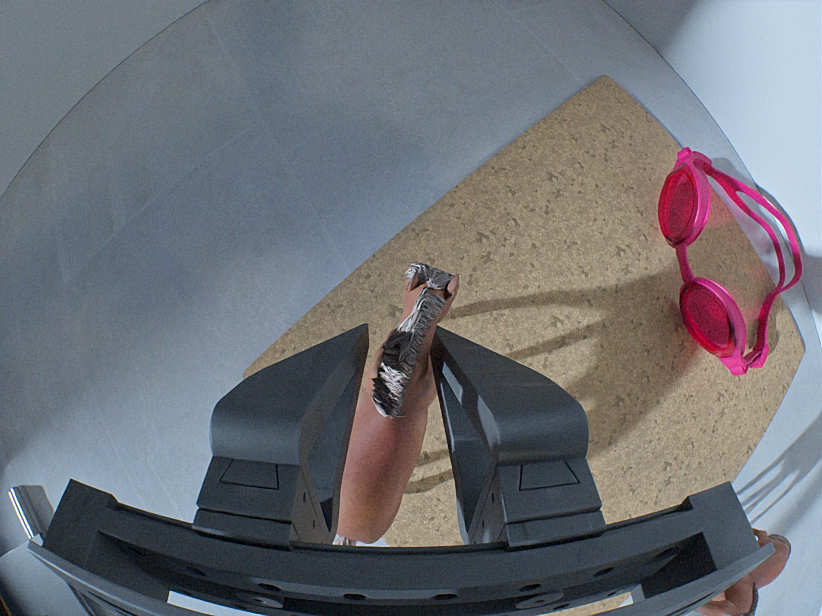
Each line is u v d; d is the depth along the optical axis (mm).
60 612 170
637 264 223
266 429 69
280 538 57
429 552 60
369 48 253
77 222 245
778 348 212
